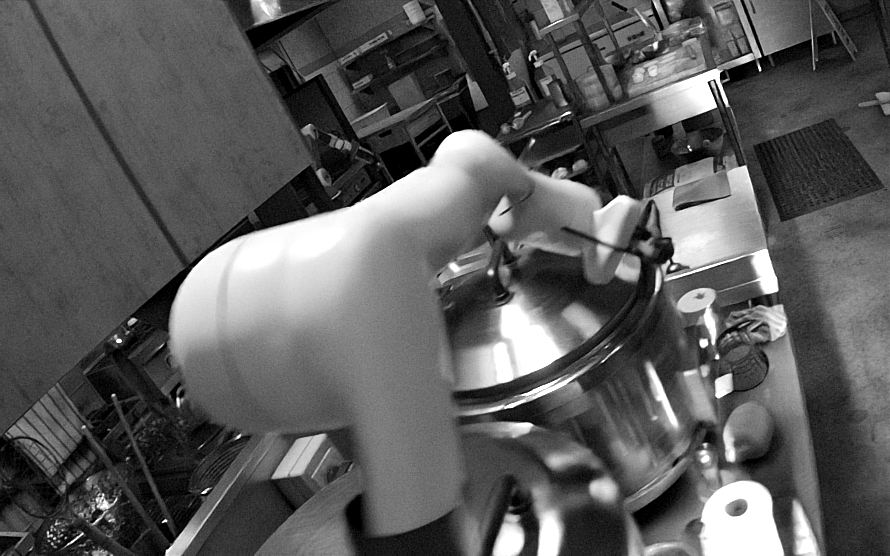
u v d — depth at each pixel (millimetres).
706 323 1155
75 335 787
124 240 895
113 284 860
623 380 867
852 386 1926
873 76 3914
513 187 566
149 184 961
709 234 1503
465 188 480
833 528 1541
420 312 270
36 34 828
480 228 577
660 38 3780
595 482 549
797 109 4100
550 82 3259
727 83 5345
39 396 717
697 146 3687
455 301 1075
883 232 2498
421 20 6348
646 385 887
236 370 256
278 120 1277
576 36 5728
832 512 1585
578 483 548
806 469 861
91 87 902
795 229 2902
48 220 792
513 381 883
